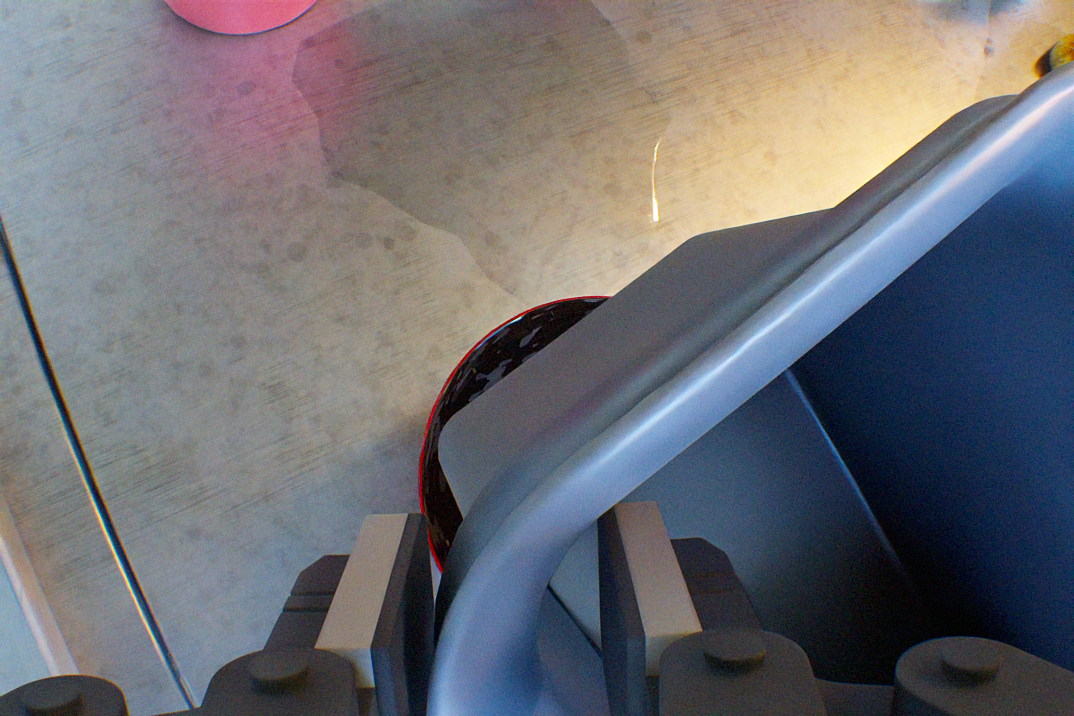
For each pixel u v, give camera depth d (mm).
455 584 108
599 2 432
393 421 366
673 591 94
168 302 359
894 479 240
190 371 354
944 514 227
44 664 311
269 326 365
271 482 351
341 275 375
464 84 406
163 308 358
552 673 130
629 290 228
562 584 242
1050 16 501
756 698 72
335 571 112
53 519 330
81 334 348
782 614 259
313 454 356
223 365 357
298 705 74
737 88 435
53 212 357
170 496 342
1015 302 157
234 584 339
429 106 400
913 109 456
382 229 383
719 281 183
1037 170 122
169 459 345
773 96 438
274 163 381
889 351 201
